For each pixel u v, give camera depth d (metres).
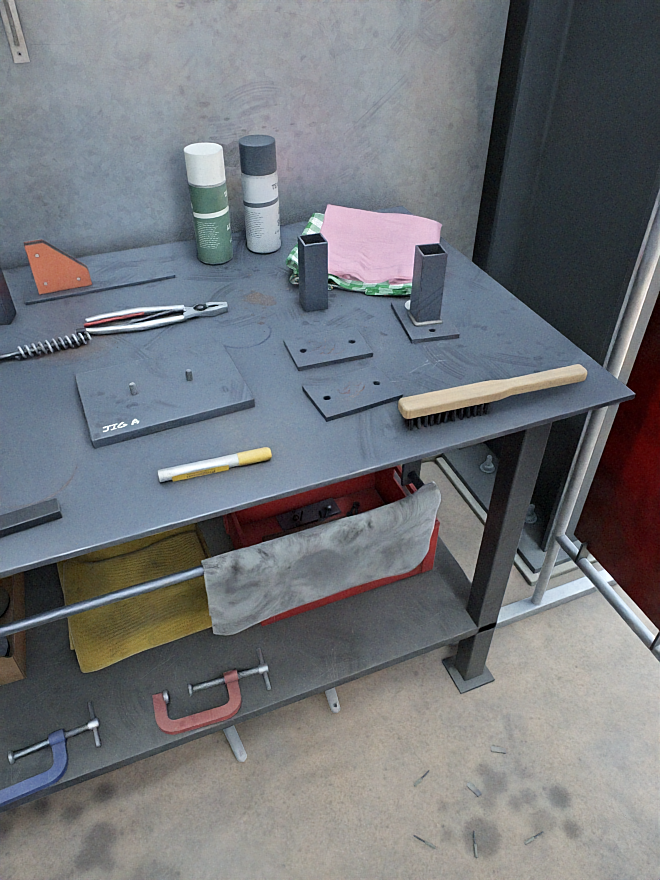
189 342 1.069
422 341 1.069
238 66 1.218
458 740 1.453
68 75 1.129
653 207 1.188
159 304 1.160
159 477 0.818
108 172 1.244
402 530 0.971
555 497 1.843
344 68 1.290
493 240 1.664
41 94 1.130
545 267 1.644
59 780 1.172
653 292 1.326
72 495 0.811
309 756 1.427
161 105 1.209
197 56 1.184
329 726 1.476
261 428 0.907
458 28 1.325
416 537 0.994
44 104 1.141
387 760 1.420
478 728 1.473
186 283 1.218
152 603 1.430
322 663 1.343
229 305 1.158
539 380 0.927
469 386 0.916
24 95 1.122
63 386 0.979
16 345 1.062
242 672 1.308
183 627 1.379
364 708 1.507
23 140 1.161
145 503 0.801
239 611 0.931
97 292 1.192
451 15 1.305
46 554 0.742
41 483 0.827
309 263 1.085
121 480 0.831
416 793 1.370
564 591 1.713
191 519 0.784
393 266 1.211
